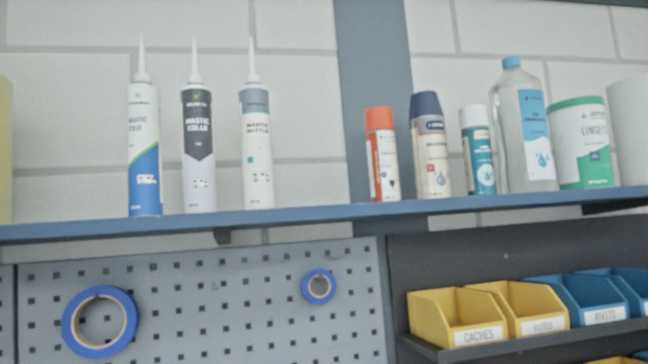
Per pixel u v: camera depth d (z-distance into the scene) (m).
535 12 1.013
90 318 0.707
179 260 0.750
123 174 0.767
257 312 0.767
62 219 0.735
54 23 0.774
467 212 0.833
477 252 0.880
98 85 0.777
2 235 0.517
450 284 0.858
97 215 0.748
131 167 0.632
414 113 0.763
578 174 0.794
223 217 0.578
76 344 0.656
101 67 0.782
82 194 0.747
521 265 0.899
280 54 0.862
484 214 0.912
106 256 0.743
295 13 0.878
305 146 0.847
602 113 0.800
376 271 0.824
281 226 0.783
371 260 0.825
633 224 0.977
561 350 0.893
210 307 0.750
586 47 1.034
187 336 0.736
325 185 0.844
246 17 0.856
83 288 0.710
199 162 0.656
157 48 0.810
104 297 0.699
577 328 0.709
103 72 0.782
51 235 0.529
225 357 0.745
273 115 0.841
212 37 0.835
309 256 0.800
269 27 0.862
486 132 0.767
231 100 0.827
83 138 0.760
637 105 0.837
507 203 0.675
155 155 0.646
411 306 0.805
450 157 0.914
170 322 0.733
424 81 0.923
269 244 0.788
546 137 0.782
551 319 0.712
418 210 0.640
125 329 0.676
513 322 0.701
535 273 0.904
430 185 0.737
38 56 0.760
